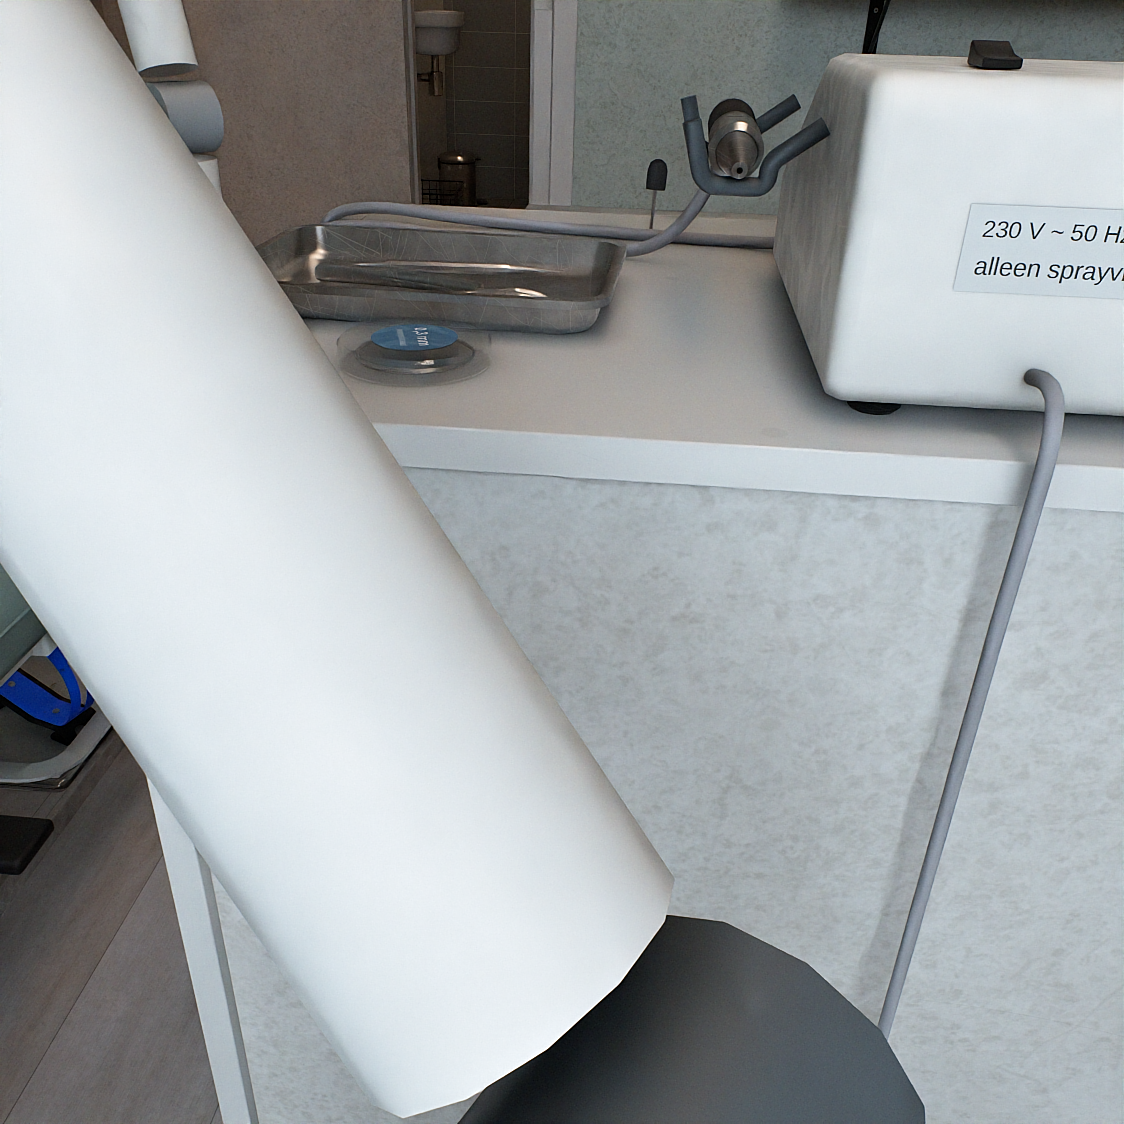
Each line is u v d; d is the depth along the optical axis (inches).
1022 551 14.83
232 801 5.59
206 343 5.63
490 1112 6.27
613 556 16.58
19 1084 39.38
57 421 5.39
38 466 5.41
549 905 5.66
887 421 16.03
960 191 13.98
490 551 16.75
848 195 14.63
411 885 5.49
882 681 17.26
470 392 16.67
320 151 133.07
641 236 26.90
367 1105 24.50
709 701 17.80
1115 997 20.37
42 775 40.33
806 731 17.92
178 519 5.40
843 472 15.08
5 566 6.06
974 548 15.91
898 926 19.99
